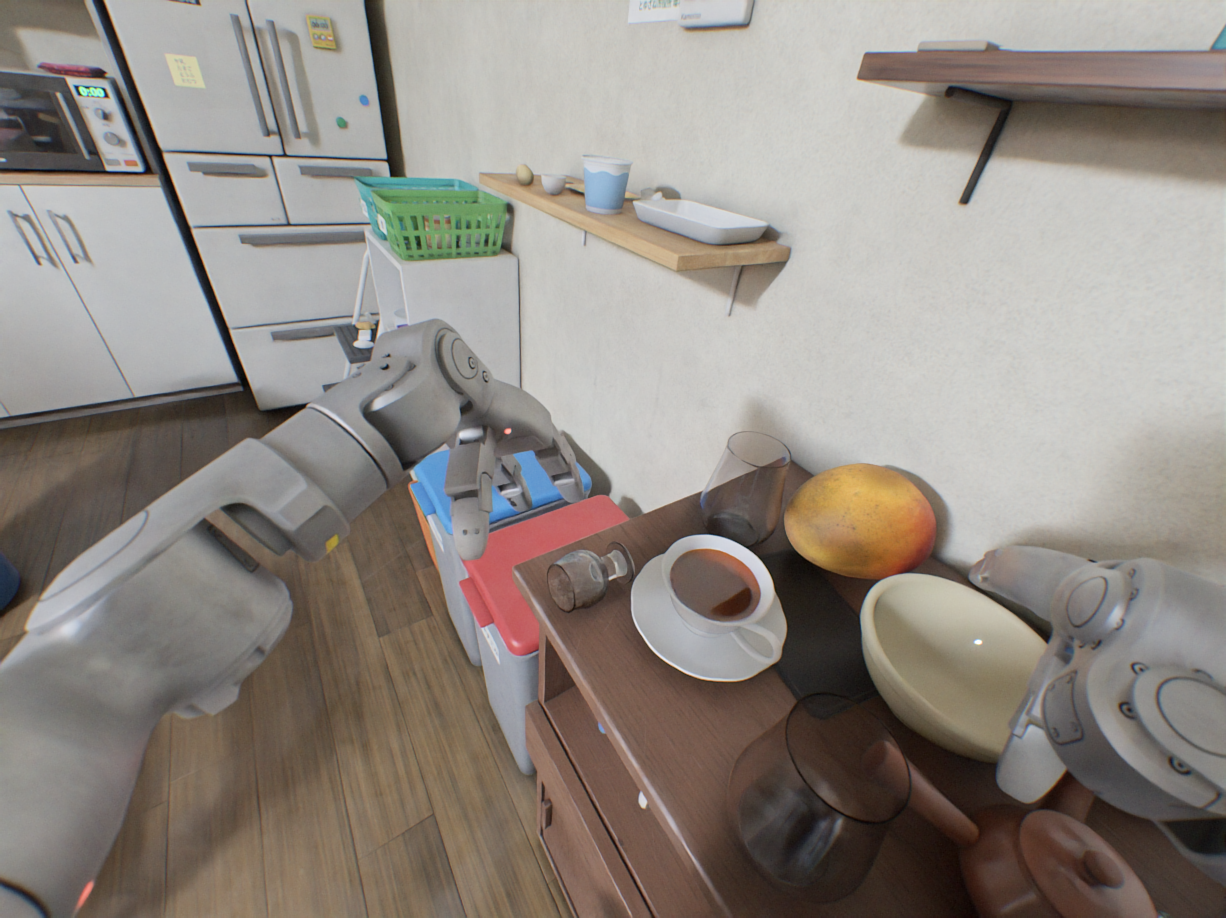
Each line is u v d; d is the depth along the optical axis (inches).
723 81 26.02
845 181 22.15
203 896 35.64
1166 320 15.23
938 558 23.10
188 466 72.65
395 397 10.08
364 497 9.94
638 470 43.24
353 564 61.07
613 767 24.04
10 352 69.97
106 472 69.96
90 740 5.61
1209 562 15.81
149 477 69.99
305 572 59.41
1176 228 14.59
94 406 80.18
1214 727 6.69
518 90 43.38
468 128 54.14
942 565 22.54
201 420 82.13
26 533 60.05
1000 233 18.05
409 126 70.66
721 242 23.33
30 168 62.87
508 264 51.56
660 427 38.83
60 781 5.11
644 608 18.29
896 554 18.73
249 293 72.97
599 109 34.96
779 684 16.95
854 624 19.25
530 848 39.77
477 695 49.38
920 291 20.77
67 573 7.11
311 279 76.38
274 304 75.44
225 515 65.56
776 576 20.90
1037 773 10.39
